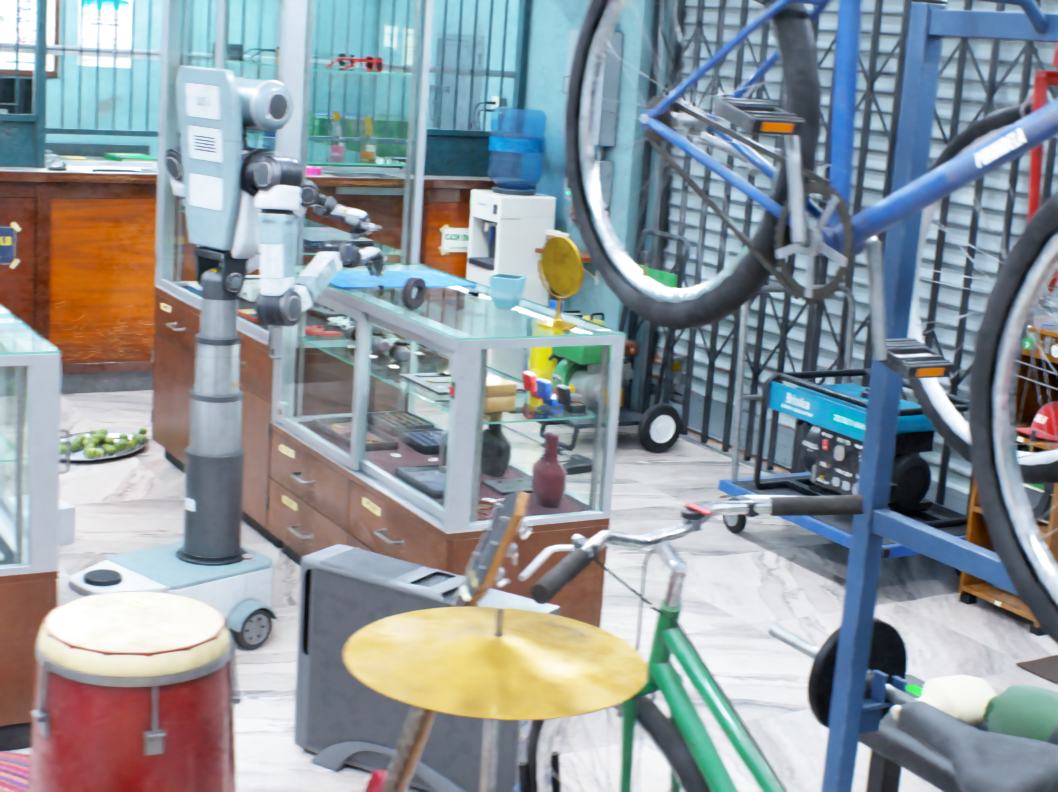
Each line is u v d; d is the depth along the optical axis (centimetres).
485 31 871.2
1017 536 204.9
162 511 577.0
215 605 448.3
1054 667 483.5
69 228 724.1
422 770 373.2
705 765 254.6
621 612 508.3
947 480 621.5
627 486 654.6
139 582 438.8
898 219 221.8
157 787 253.1
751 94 691.3
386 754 378.1
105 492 594.7
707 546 582.7
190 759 255.6
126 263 740.4
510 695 183.9
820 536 604.7
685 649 255.8
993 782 190.2
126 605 268.8
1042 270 199.7
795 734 425.3
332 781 379.9
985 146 205.9
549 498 454.3
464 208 819.7
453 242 820.6
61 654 251.5
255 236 440.3
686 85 253.0
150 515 571.4
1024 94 562.1
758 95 685.1
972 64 599.8
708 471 687.2
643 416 704.7
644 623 500.0
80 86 729.0
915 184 217.2
